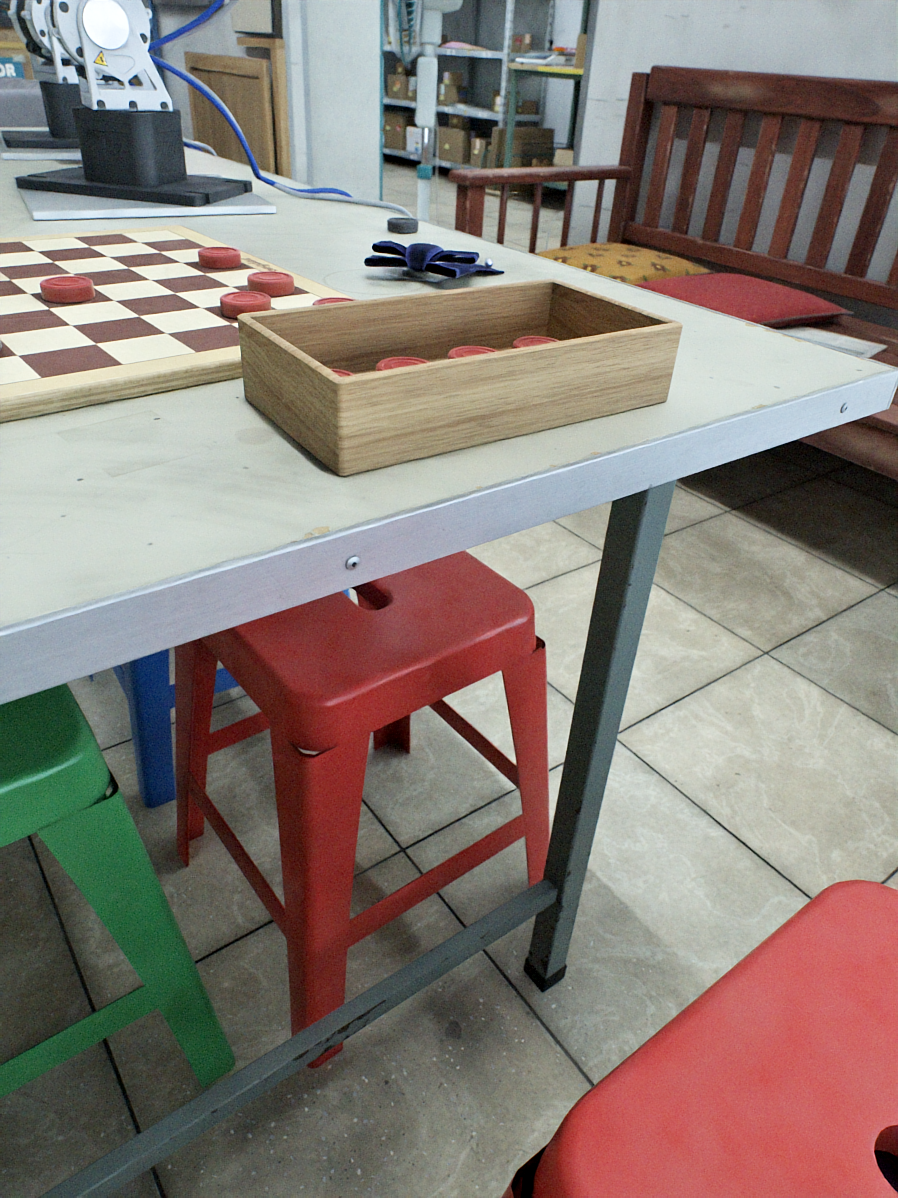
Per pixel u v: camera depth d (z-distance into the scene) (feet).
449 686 2.436
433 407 1.153
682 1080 1.247
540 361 1.224
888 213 6.643
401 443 1.153
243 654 2.356
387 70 23.335
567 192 7.978
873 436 4.975
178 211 2.626
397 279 2.088
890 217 6.639
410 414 1.137
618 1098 1.218
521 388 1.229
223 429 1.242
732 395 1.488
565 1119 1.210
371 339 1.416
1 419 1.214
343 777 2.303
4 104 7.570
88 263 1.922
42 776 1.914
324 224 2.656
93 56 2.520
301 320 1.326
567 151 17.718
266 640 2.365
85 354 1.392
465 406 1.185
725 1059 1.276
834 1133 1.196
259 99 12.610
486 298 1.509
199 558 0.935
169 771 3.656
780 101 6.818
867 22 6.356
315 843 2.340
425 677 2.353
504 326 1.565
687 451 1.352
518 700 2.684
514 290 1.536
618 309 1.458
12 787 1.880
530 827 3.051
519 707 2.703
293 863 2.437
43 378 1.288
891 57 6.295
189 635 0.937
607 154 8.711
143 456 1.150
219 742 3.309
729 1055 1.282
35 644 0.829
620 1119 1.195
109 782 2.213
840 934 1.472
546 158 19.782
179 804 3.289
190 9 14.058
